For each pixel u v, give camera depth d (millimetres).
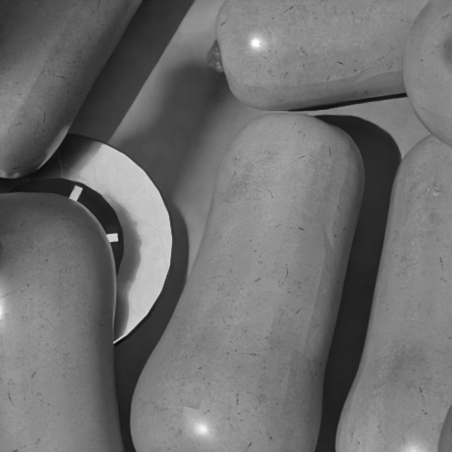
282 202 394
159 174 449
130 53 467
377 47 418
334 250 397
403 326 382
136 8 446
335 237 399
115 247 438
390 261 401
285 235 389
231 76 428
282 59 418
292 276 384
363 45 418
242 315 376
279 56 418
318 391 381
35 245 376
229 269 385
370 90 433
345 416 380
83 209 396
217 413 359
